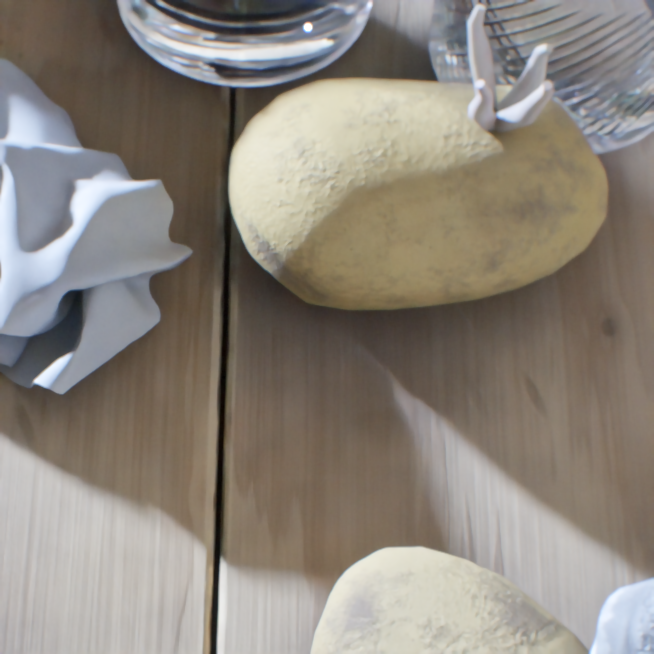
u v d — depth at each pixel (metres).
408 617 0.376
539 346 0.455
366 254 0.420
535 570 0.426
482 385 0.450
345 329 0.458
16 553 0.430
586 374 0.451
